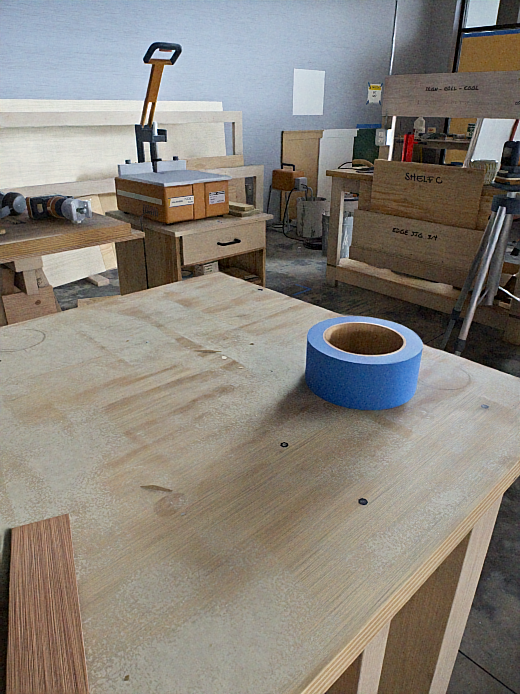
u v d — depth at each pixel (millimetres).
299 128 5526
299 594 286
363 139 6332
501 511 1642
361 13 5617
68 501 351
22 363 540
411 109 3383
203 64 4474
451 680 1150
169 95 4345
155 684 240
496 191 2627
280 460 395
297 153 5617
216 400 475
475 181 2673
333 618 272
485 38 6269
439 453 404
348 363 446
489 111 3028
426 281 3289
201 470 383
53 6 3519
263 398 479
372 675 419
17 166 3547
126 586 290
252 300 721
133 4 3891
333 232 3532
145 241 2255
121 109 3967
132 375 518
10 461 391
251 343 589
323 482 372
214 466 388
